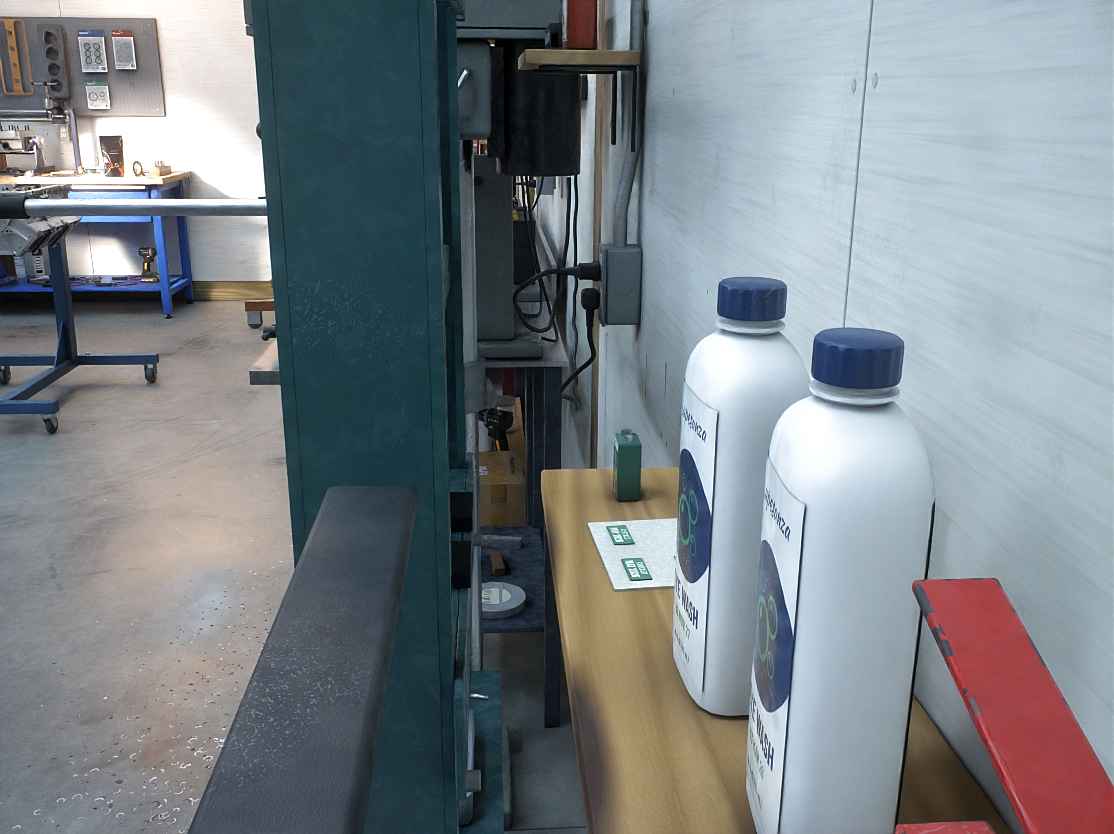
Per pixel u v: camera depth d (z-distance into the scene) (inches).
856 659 13.84
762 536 15.65
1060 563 14.87
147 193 253.94
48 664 103.69
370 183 33.48
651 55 51.26
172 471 157.01
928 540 13.65
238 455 164.20
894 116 20.71
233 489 150.05
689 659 19.50
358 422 35.81
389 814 40.59
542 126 68.22
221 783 17.07
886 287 21.25
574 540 26.74
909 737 18.59
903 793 17.08
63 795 84.37
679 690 20.00
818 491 13.35
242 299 287.70
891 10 20.78
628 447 28.81
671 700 19.67
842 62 23.69
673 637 20.84
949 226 18.30
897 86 20.53
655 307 51.14
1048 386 15.12
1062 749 8.85
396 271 34.38
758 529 17.93
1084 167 14.12
